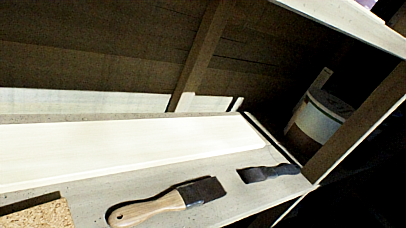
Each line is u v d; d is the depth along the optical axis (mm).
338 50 833
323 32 733
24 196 304
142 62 501
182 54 535
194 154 467
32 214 265
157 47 494
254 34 600
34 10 355
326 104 612
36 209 270
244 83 714
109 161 377
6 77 397
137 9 424
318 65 848
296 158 633
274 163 575
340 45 828
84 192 338
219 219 387
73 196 327
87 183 350
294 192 516
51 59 412
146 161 406
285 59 731
